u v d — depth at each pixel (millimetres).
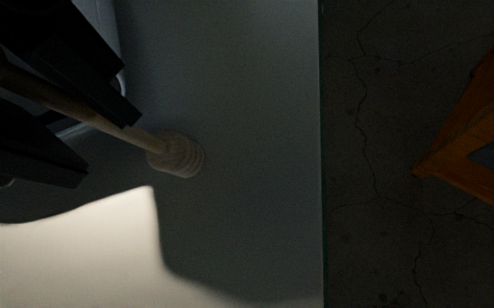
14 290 173
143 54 189
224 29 177
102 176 175
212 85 170
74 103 87
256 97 161
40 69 52
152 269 153
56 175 71
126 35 197
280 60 162
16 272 175
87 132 186
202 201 155
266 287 136
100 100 67
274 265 138
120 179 171
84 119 93
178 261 150
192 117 168
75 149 185
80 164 77
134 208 164
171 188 161
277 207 144
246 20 174
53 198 181
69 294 162
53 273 168
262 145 153
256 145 154
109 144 179
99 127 100
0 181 68
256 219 145
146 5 198
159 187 163
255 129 156
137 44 192
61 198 179
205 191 156
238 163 154
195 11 186
